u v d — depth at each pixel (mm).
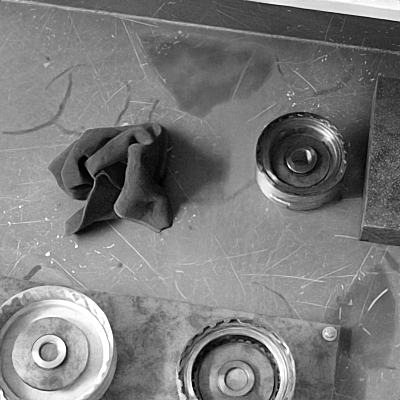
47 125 1363
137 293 1296
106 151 1269
